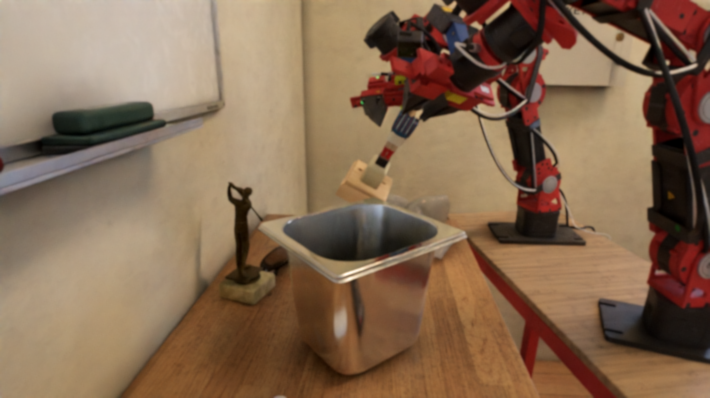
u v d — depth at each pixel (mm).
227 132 810
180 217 628
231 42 814
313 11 1477
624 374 560
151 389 489
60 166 292
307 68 1542
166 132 438
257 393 485
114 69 448
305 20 1489
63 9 370
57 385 386
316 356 549
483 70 510
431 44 810
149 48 515
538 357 1853
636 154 1534
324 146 1631
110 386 466
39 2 343
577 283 805
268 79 1085
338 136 1614
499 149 1575
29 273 352
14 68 322
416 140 1592
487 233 1054
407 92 573
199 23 652
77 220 410
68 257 399
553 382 1721
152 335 555
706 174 518
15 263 338
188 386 494
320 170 1664
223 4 766
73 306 407
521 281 815
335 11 1471
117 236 476
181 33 595
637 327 647
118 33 452
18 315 341
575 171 1575
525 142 920
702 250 553
